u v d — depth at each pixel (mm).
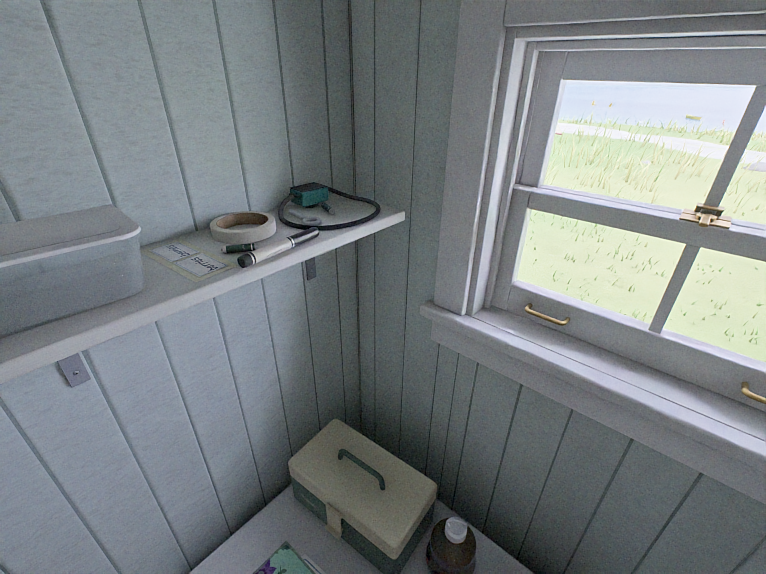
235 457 827
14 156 413
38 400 508
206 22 510
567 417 695
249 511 926
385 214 674
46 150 431
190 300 433
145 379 612
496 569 786
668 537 652
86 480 594
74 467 573
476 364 793
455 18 560
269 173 658
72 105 435
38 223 399
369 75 695
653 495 642
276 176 670
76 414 550
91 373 548
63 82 423
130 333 569
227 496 849
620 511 697
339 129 743
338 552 809
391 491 788
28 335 357
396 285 858
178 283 447
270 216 599
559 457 741
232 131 585
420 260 783
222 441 783
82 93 438
